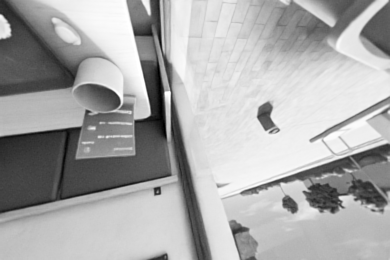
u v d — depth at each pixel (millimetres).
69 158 728
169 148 915
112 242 627
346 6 208
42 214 648
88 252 600
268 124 2126
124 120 338
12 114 326
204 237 642
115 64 285
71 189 671
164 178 735
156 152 816
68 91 311
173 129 941
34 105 320
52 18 202
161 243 648
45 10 197
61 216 653
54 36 224
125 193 720
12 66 242
